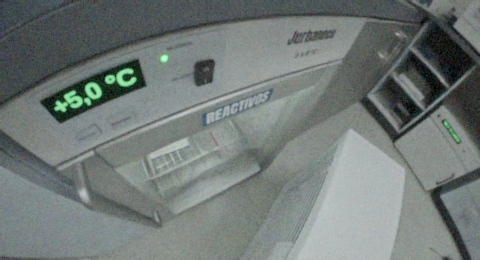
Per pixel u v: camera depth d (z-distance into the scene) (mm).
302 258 313
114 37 80
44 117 119
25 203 143
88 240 363
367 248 330
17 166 117
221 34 169
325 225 352
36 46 55
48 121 124
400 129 1160
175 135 263
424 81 1080
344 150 457
